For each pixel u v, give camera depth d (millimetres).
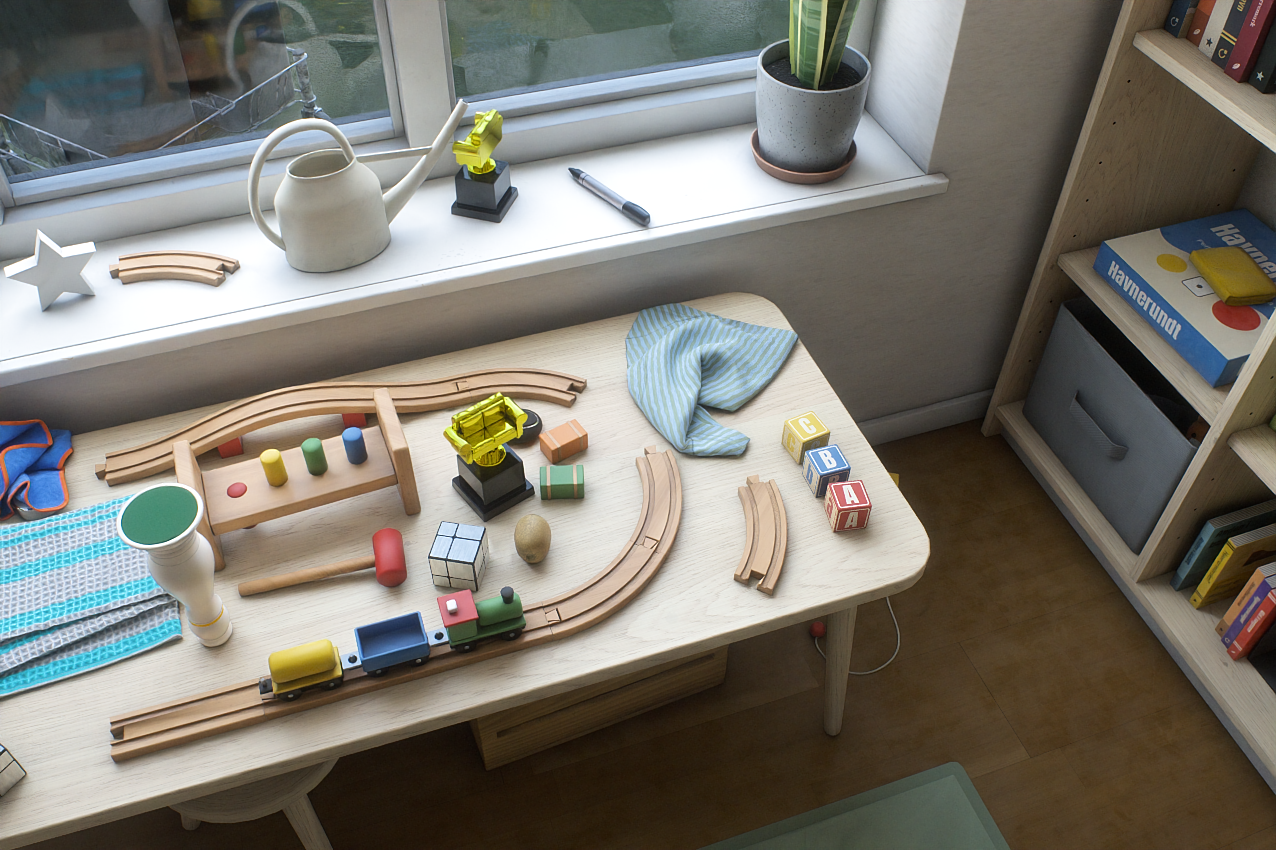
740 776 1498
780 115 1445
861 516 1219
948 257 1669
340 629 1138
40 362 1251
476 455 1189
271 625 1140
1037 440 1831
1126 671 1616
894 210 1562
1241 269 1523
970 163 1547
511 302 1448
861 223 1558
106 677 1093
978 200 1604
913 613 1684
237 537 1218
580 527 1235
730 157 1555
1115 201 1617
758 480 1269
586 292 1479
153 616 1136
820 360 1737
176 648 1118
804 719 1559
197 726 1049
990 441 1935
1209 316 1478
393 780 1487
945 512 1823
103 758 1033
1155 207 1657
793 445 1296
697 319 1437
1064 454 1781
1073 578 1732
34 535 1183
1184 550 1608
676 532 1222
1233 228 1619
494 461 1218
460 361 1419
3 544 1174
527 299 1454
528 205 1469
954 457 1908
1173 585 1623
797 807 1468
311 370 1416
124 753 1026
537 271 1398
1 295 1332
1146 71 1453
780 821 1453
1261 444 1389
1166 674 1612
